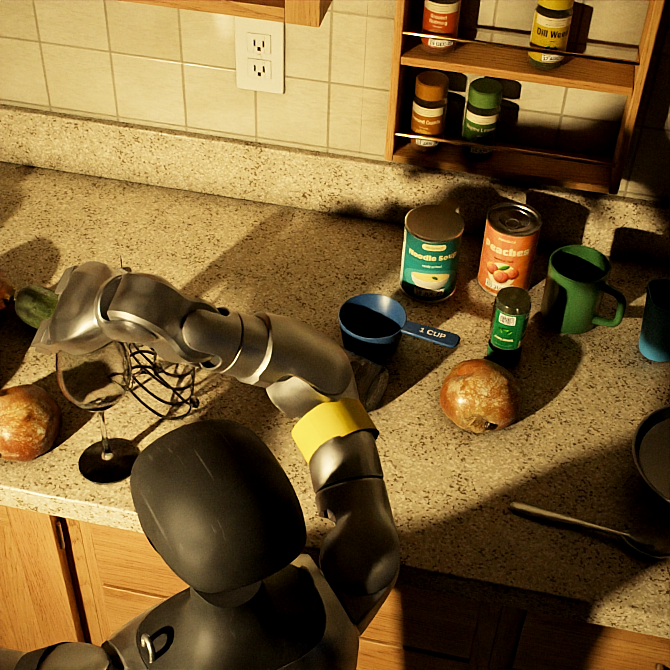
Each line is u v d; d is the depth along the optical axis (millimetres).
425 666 1425
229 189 1727
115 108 1688
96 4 1577
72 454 1350
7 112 1721
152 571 1415
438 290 1558
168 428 1385
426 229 1512
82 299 1013
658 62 1455
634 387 1462
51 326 1036
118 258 1623
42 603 1526
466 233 1686
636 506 1318
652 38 1360
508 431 1399
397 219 1697
